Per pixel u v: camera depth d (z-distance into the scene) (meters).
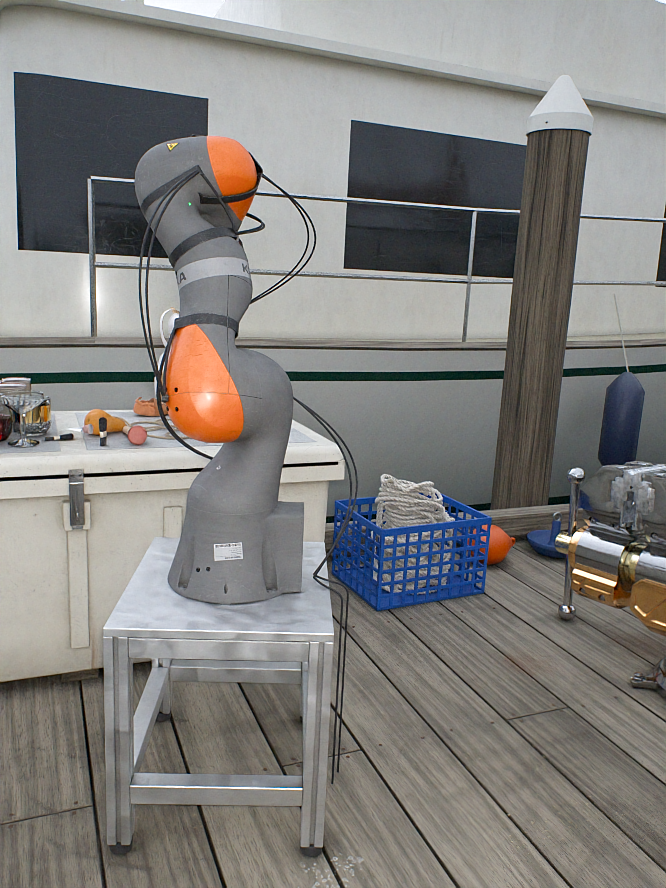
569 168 2.886
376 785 1.507
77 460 1.678
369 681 1.904
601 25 4.605
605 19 4.607
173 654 1.215
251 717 1.723
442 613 2.328
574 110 2.836
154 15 3.334
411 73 3.986
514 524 2.990
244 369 1.272
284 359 3.468
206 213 1.390
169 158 1.309
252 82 3.651
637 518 1.984
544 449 3.133
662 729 1.753
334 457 1.912
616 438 4.040
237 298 1.307
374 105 3.923
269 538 1.348
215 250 1.301
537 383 3.062
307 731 1.253
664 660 1.990
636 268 4.854
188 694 1.806
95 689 1.808
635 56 4.785
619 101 4.432
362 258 4.067
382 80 3.924
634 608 2.010
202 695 1.805
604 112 4.529
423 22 4.075
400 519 2.445
